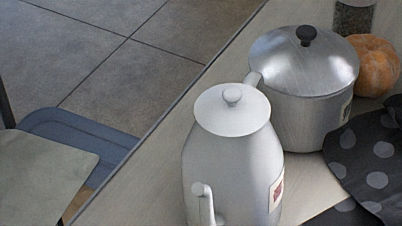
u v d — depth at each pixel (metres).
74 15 1.888
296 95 0.462
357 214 0.462
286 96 0.466
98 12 1.893
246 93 0.406
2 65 1.737
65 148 0.891
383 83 0.524
